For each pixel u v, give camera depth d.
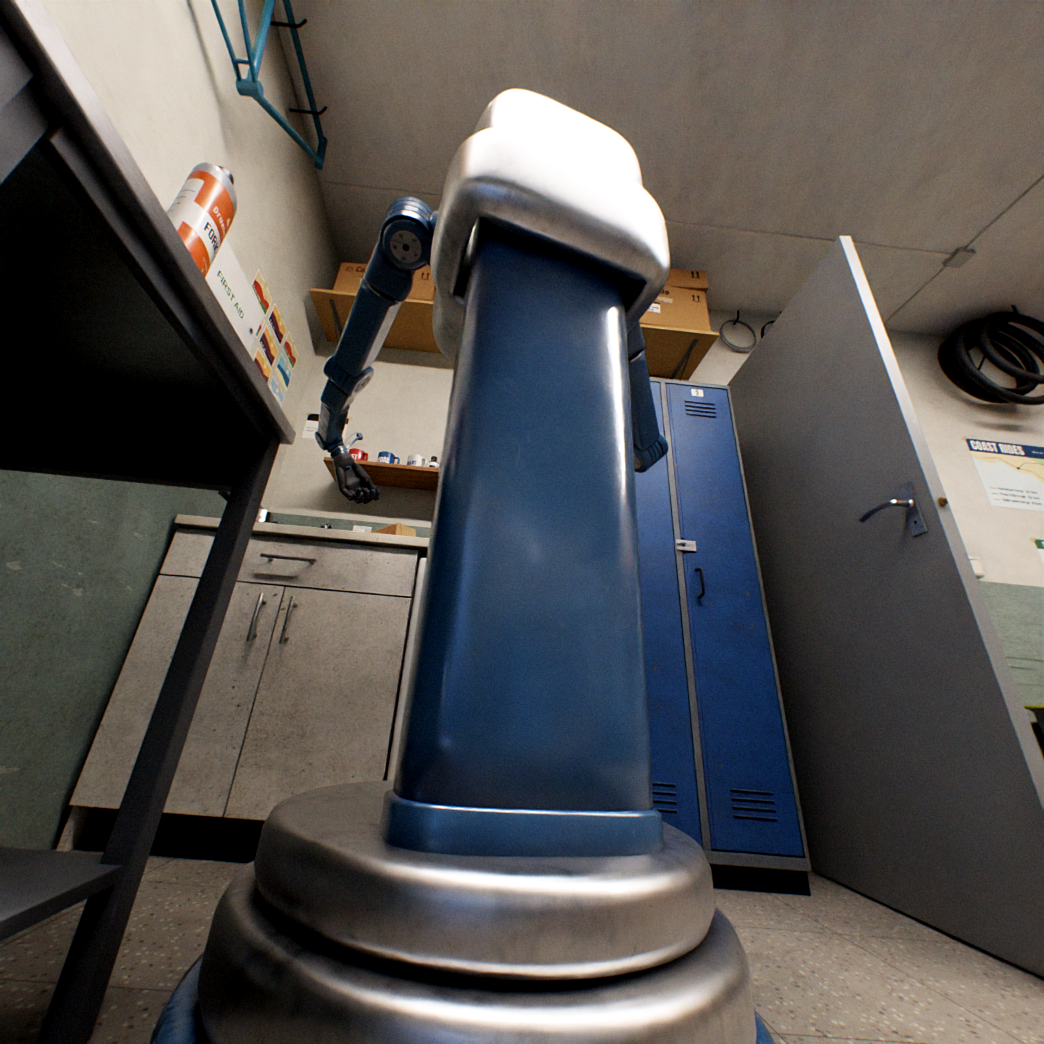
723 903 1.174
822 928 1.070
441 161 2.199
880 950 0.979
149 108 1.220
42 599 1.051
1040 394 2.730
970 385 2.611
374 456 2.274
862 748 1.366
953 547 1.154
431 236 0.974
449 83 1.923
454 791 0.413
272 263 1.944
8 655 0.986
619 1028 0.310
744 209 2.289
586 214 0.704
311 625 1.364
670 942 0.371
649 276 0.762
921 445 1.279
